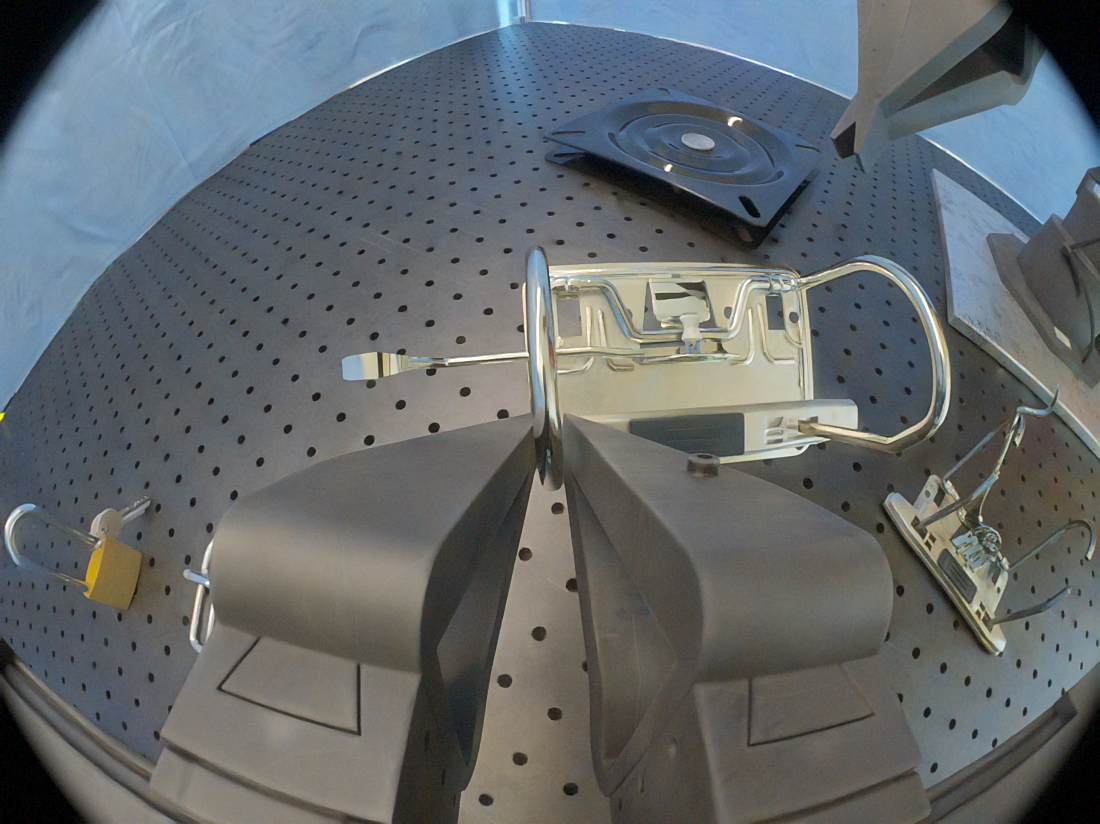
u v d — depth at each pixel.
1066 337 0.223
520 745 0.150
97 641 0.154
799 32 0.466
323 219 0.326
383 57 0.549
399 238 0.302
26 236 0.222
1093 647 0.113
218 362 0.255
